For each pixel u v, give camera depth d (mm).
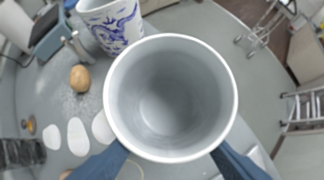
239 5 1817
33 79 190
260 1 2178
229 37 1419
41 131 151
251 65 1286
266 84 1207
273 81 1231
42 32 142
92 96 187
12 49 173
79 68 159
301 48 914
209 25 1471
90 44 225
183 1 1645
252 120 1052
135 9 142
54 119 165
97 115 175
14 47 188
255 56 1345
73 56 214
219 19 1544
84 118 173
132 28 164
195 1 1678
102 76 200
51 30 162
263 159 155
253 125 1033
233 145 168
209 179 145
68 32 205
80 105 180
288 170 481
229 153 57
